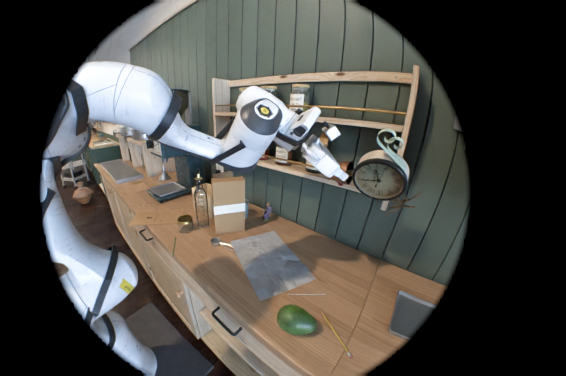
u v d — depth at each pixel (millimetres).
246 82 848
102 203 2844
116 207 1653
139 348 403
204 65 1018
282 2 628
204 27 931
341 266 659
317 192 788
